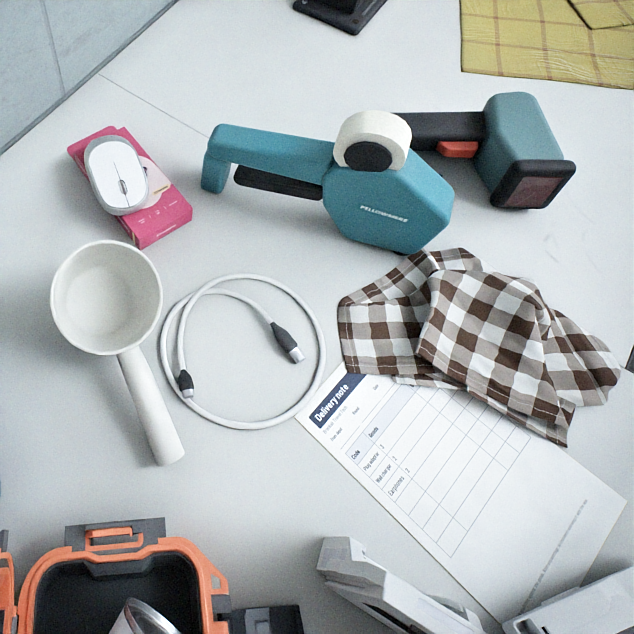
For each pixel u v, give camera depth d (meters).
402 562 0.440
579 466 0.475
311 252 0.581
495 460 0.476
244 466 0.473
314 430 0.487
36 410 0.500
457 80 0.710
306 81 0.715
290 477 0.469
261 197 0.620
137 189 0.571
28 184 0.633
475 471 0.472
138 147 0.628
